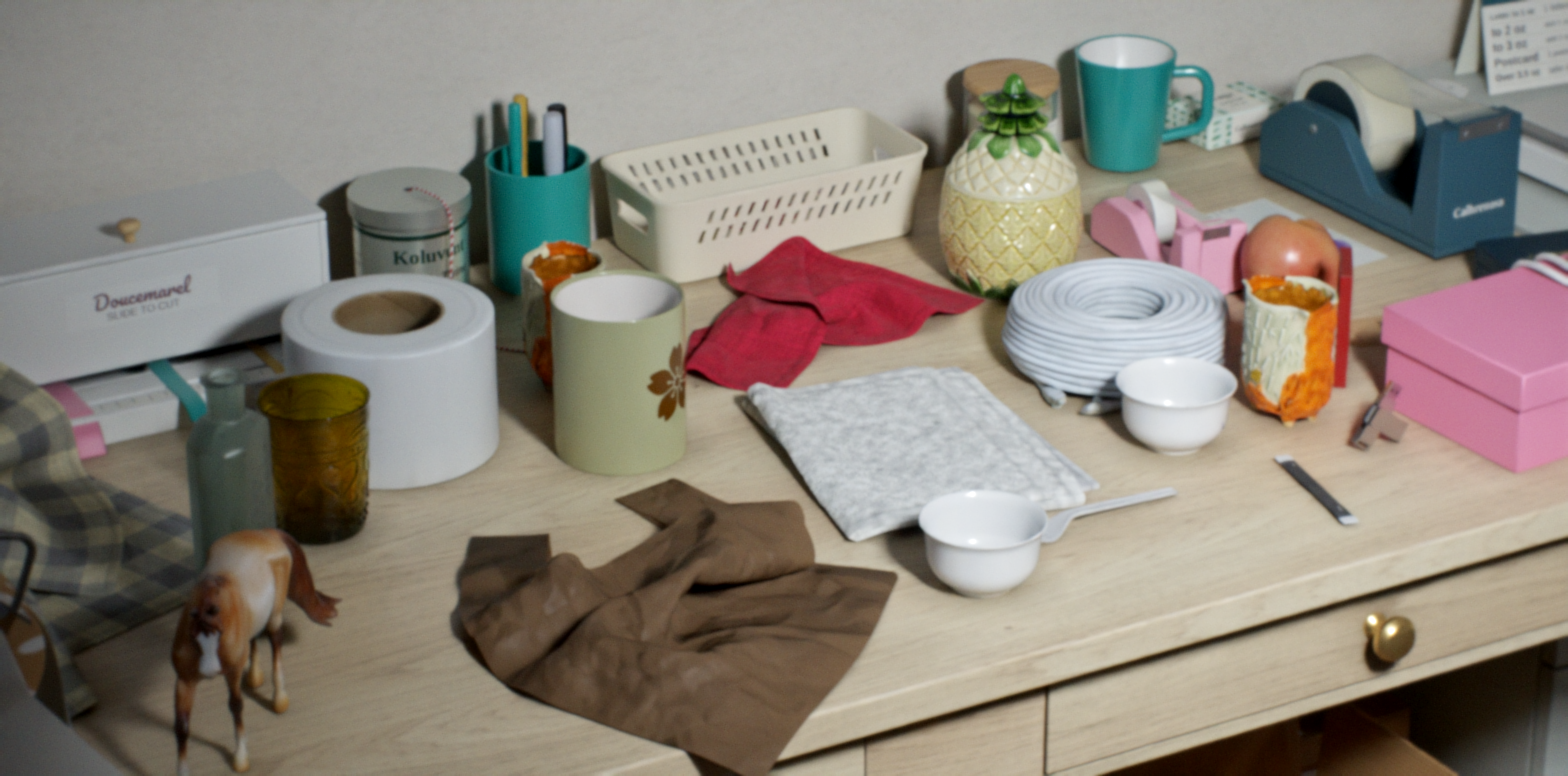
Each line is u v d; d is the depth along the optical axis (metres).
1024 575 2.539
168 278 2.811
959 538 2.592
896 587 2.566
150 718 2.406
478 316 2.723
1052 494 2.669
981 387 2.842
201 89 2.924
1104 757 2.596
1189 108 3.322
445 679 2.452
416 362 2.667
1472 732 3.368
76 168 2.897
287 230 2.846
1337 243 3.115
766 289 3.002
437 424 2.694
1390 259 3.086
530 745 2.374
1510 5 3.435
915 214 3.178
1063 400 2.812
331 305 2.741
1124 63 3.291
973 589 2.535
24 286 2.756
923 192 3.224
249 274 2.844
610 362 2.687
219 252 2.825
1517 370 2.694
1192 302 2.868
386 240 2.929
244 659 2.309
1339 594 2.600
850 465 2.703
